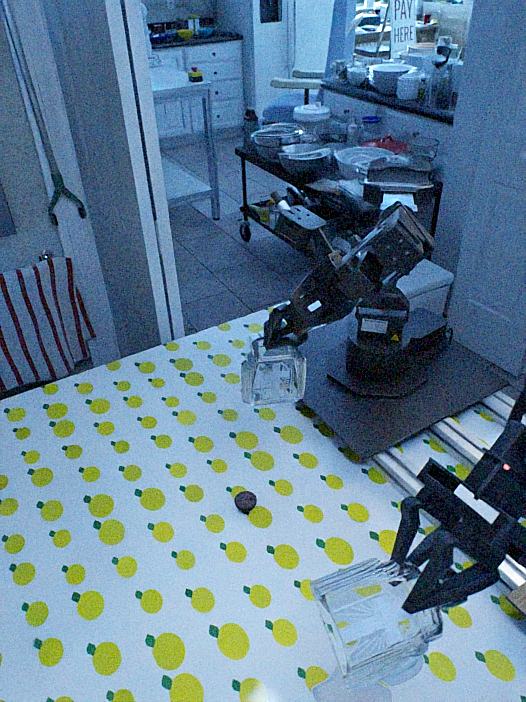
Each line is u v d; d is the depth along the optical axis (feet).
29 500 3.208
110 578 2.794
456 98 8.796
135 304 4.913
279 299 10.102
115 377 4.111
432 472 1.753
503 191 7.226
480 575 1.440
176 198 12.273
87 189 4.927
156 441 3.563
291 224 2.102
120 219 4.442
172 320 4.599
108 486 3.275
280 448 3.482
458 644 2.482
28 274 4.813
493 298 7.940
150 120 3.696
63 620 2.625
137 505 3.156
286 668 2.421
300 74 16.053
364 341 3.660
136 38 3.409
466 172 8.233
